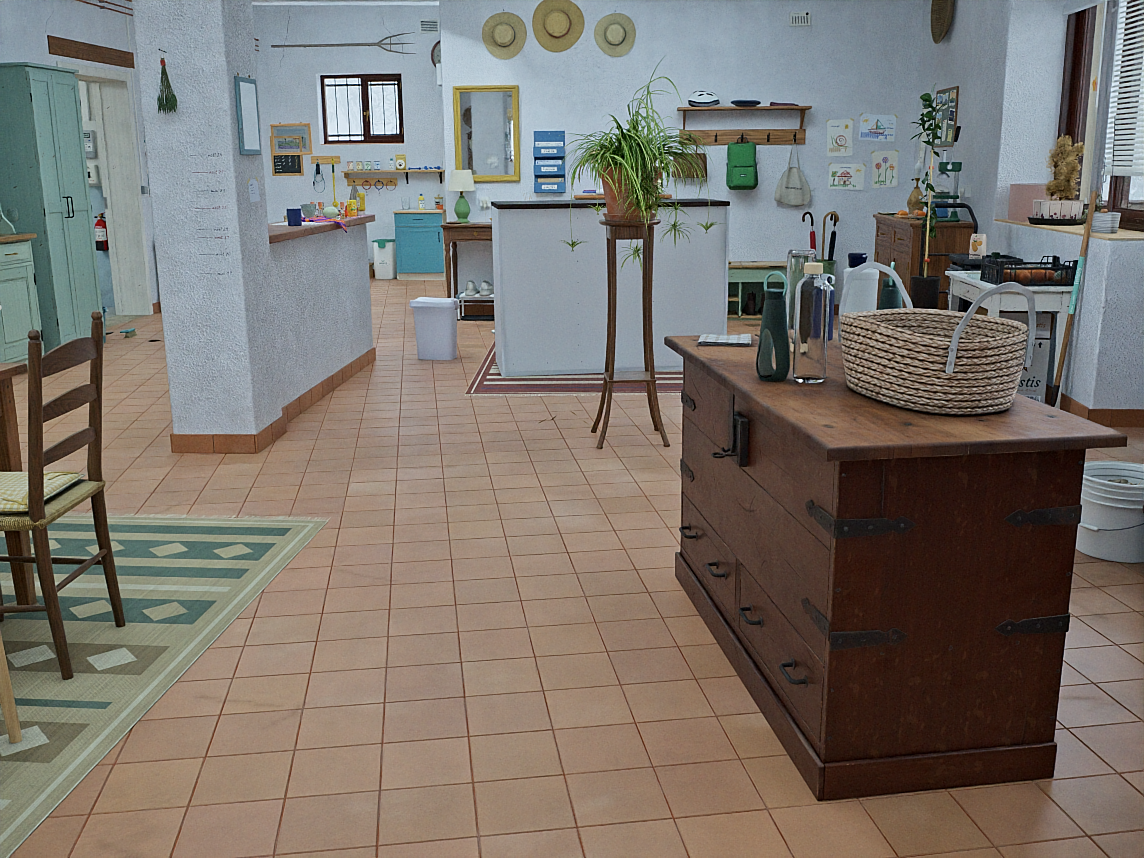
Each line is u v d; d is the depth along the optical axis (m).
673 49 9.082
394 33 12.444
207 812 2.264
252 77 5.010
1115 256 5.264
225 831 2.199
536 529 4.012
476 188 9.462
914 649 2.245
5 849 2.135
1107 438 2.133
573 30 9.086
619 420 5.696
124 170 9.652
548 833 2.187
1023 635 2.276
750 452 2.702
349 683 2.830
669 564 3.650
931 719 2.292
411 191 12.864
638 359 6.981
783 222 9.364
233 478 4.702
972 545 2.207
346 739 2.552
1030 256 6.333
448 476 4.703
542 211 6.674
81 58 8.698
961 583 2.224
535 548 3.814
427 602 3.351
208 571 3.613
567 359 6.916
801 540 2.355
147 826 2.216
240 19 4.854
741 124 9.191
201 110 4.744
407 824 2.220
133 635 3.121
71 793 2.334
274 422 5.322
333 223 6.355
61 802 2.301
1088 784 2.333
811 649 2.327
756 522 2.676
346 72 12.584
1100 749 2.472
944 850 2.116
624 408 5.974
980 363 2.250
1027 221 6.623
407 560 3.708
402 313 9.876
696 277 6.907
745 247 9.435
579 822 2.222
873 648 2.230
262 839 2.172
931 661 2.258
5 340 6.923
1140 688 2.755
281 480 4.665
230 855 2.121
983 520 2.197
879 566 2.188
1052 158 6.357
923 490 2.162
